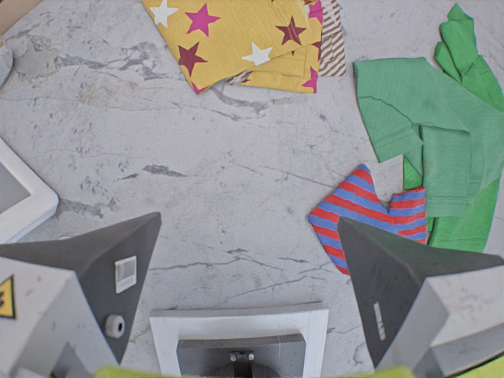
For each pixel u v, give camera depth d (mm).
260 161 269
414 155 272
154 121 254
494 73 275
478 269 54
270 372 261
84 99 244
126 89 247
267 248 282
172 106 254
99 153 254
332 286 296
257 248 281
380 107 266
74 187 256
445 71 263
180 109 255
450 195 276
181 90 252
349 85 264
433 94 251
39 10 218
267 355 266
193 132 259
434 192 275
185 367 261
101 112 248
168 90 251
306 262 288
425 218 281
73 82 239
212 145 262
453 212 279
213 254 279
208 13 218
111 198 261
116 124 251
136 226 87
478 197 290
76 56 235
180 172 264
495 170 277
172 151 260
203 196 269
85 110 246
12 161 224
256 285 288
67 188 255
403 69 249
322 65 256
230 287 286
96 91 244
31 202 213
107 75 242
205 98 255
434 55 264
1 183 202
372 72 250
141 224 90
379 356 64
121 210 264
